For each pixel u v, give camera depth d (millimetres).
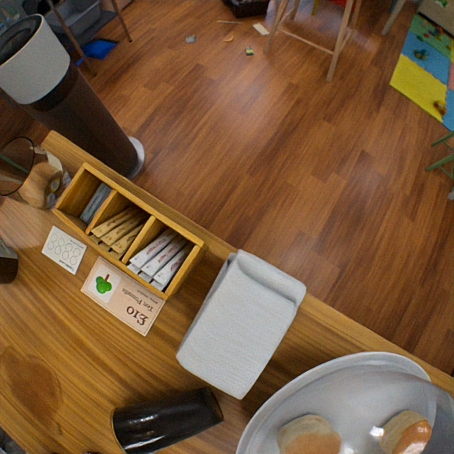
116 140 1110
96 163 423
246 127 1442
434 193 1360
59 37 1297
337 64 1548
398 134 1439
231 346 260
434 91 1515
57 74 620
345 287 1264
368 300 1247
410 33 1656
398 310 1231
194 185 1377
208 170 1392
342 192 1363
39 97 628
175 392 349
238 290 269
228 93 1492
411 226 1321
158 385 351
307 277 1278
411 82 1523
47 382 345
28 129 1483
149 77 1530
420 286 1252
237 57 1554
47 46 528
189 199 1362
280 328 263
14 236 398
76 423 331
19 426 320
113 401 343
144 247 351
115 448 323
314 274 1280
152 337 366
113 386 349
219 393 348
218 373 254
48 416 331
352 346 359
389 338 1201
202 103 1479
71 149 430
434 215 1333
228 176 1385
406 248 1297
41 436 319
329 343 362
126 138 1225
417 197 1355
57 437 321
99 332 367
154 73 1536
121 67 1559
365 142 1424
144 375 354
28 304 374
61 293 379
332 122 1449
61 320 370
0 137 1484
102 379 351
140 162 1385
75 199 364
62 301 376
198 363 258
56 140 435
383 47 1605
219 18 1647
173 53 1571
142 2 1729
